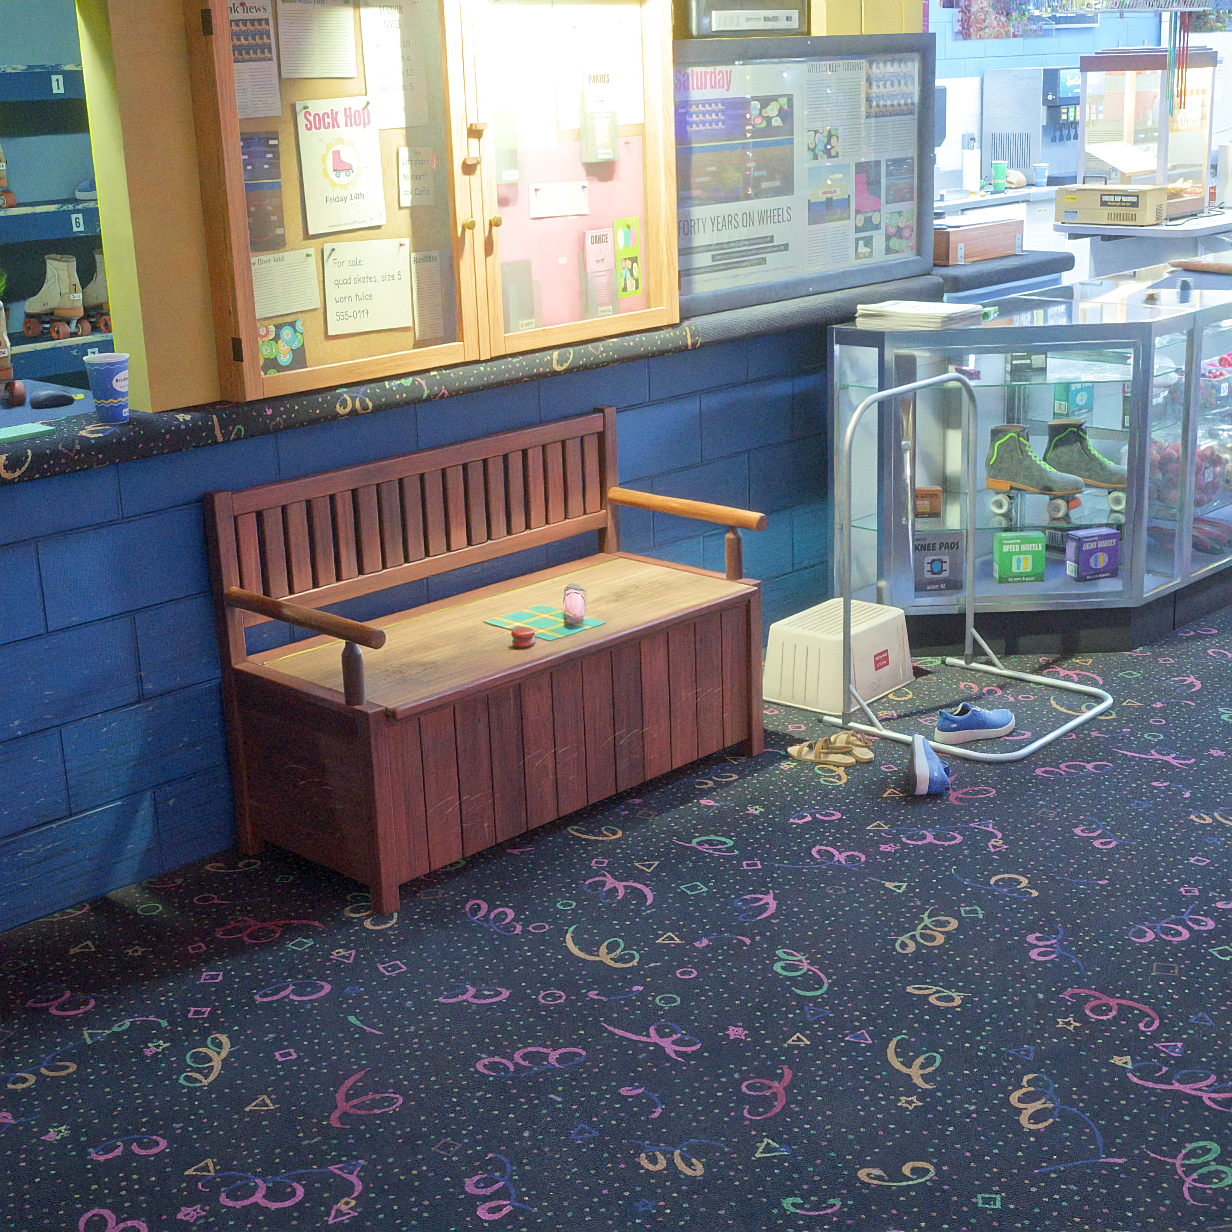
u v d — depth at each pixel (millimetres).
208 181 3844
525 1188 2962
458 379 4332
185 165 3836
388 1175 3011
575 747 4269
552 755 4219
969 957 3656
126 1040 3462
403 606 4547
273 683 4014
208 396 3974
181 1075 3334
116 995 3633
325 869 4167
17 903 3927
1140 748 4694
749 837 4252
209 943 3835
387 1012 3529
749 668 4667
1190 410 5376
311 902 4005
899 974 3599
